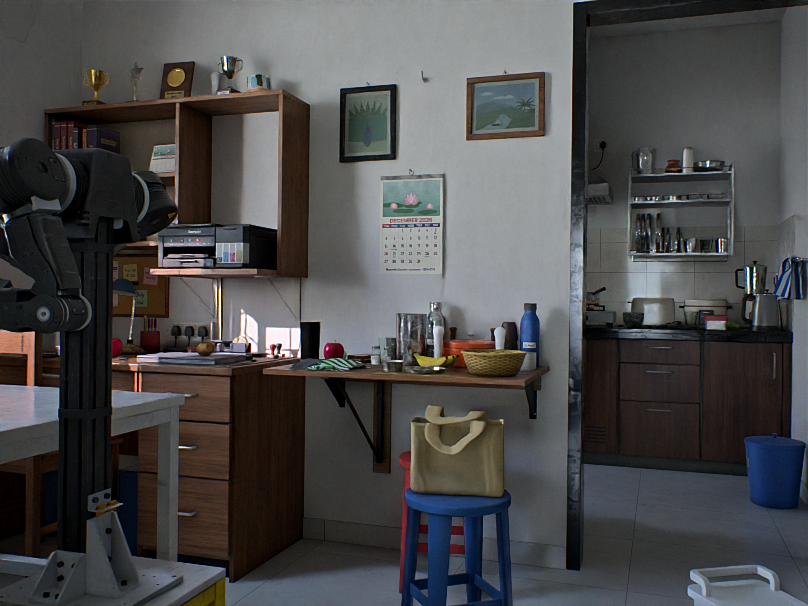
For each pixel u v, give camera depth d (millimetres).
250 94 2960
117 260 3434
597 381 4601
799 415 4030
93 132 3228
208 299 3300
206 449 2645
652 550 3038
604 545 3093
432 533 2030
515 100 2871
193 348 3039
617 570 2805
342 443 3099
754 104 4859
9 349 2591
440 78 2972
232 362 2832
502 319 2892
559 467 2822
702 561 2915
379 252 3050
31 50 3234
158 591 1310
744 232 4869
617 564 2869
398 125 3026
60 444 1305
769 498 3692
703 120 4955
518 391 2871
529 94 2854
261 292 3218
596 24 2887
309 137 3145
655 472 4449
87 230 1246
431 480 2109
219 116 3285
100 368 1317
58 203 1187
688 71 4984
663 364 4482
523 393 2865
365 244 3069
